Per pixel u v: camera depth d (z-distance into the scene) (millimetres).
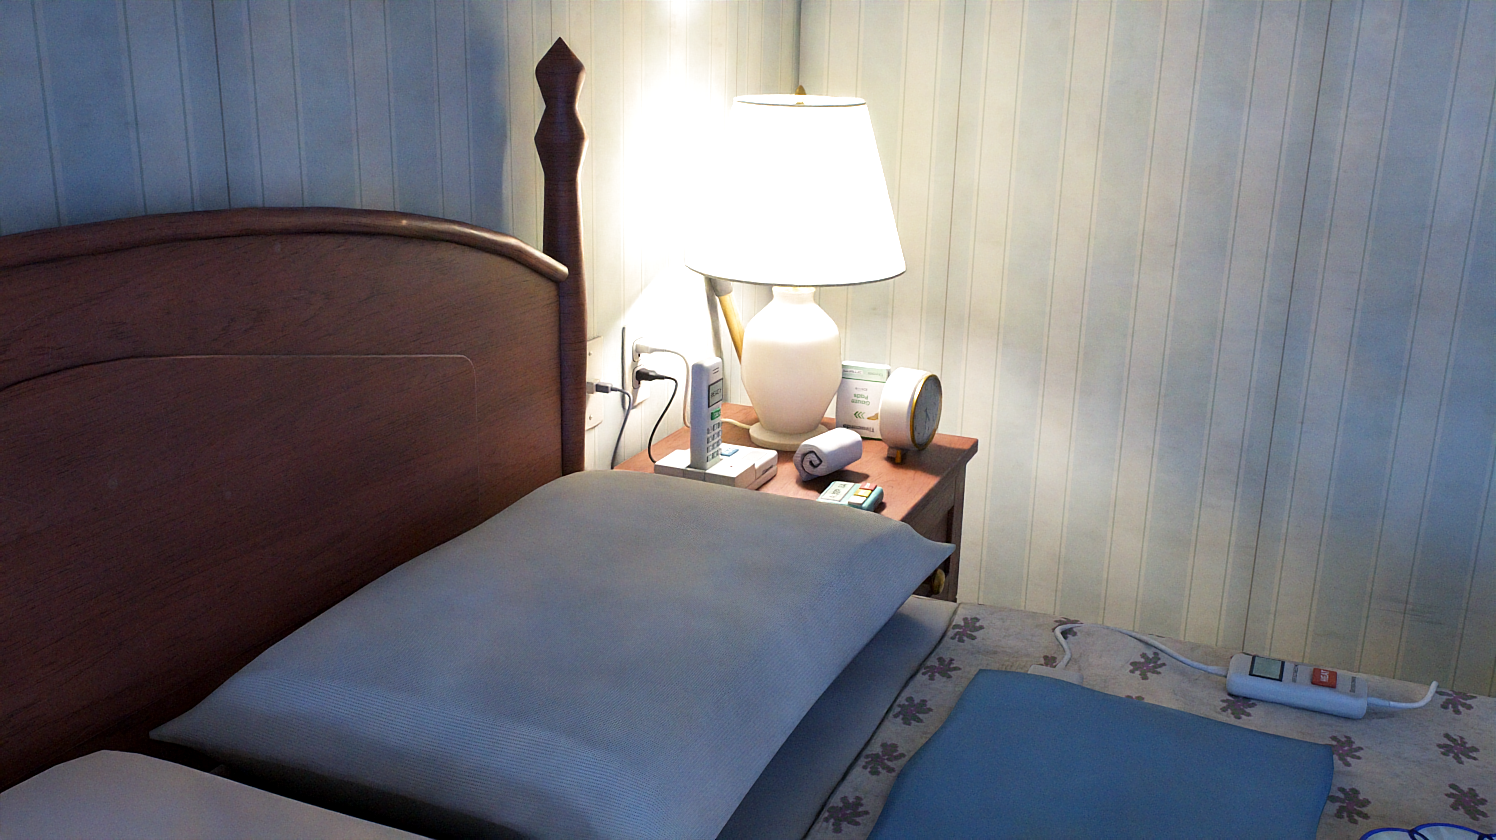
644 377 1893
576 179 1574
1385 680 1300
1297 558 2183
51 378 971
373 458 1311
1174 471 2224
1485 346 2002
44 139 1012
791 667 1121
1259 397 2144
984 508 2368
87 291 995
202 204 1157
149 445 1060
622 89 1772
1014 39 2153
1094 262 2191
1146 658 1334
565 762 957
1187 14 2046
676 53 1895
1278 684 1249
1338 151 2013
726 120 2070
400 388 1334
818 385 1906
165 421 1071
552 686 1018
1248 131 2054
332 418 1249
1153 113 2100
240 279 1130
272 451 1184
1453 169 1961
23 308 949
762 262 1786
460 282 1409
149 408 1055
